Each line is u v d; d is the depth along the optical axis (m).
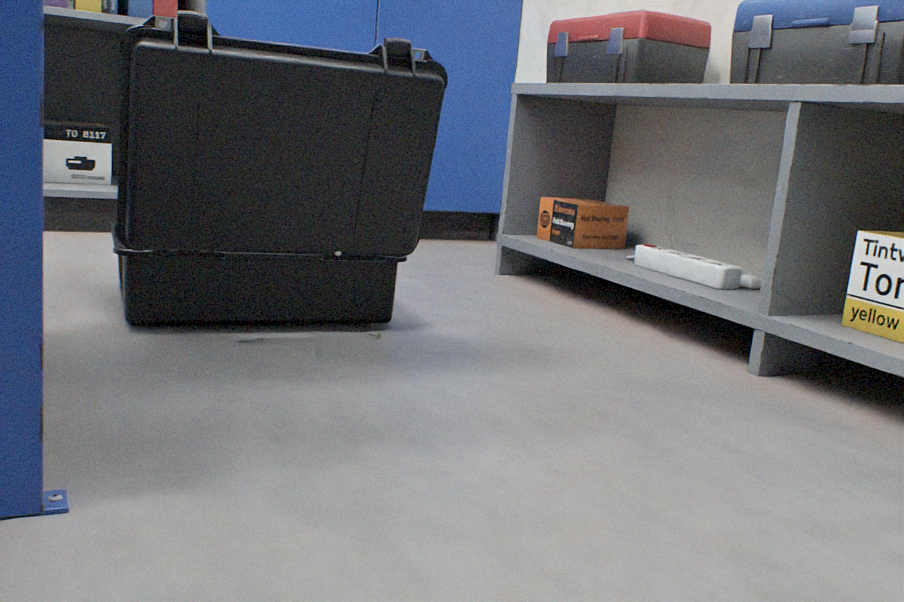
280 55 1.220
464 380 1.240
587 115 2.163
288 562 0.701
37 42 0.667
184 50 1.157
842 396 1.338
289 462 0.898
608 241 2.036
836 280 1.447
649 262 1.770
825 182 1.387
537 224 2.162
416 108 1.308
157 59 1.148
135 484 0.816
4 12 0.653
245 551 0.712
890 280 1.294
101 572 0.662
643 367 1.401
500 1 2.555
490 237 2.777
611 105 2.190
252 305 1.411
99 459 0.863
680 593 0.709
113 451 0.885
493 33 2.565
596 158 2.202
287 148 1.265
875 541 0.839
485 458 0.958
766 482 0.963
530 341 1.503
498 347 1.443
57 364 1.145
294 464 0.895
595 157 2.200
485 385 1.226
